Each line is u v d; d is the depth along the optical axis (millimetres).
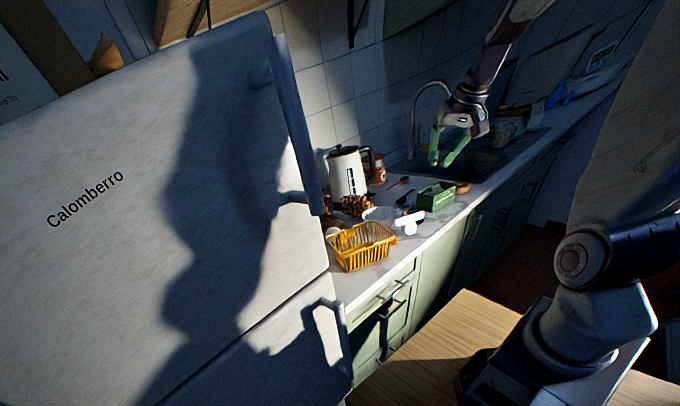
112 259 235
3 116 203
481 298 620
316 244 397
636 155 168
